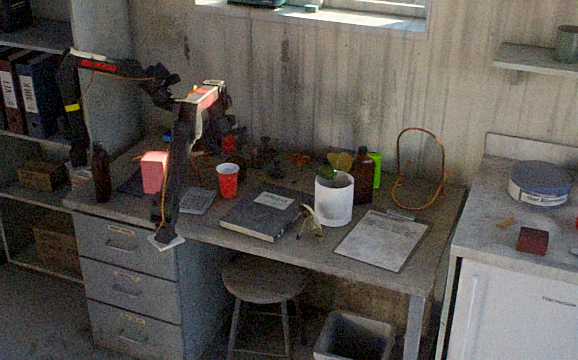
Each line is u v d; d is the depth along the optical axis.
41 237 3.119
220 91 2.380
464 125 2.406
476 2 2.203
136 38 2.783
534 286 1.910
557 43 2.044
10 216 3.176
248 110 2.730
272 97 2.659
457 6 2.232
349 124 2.581
